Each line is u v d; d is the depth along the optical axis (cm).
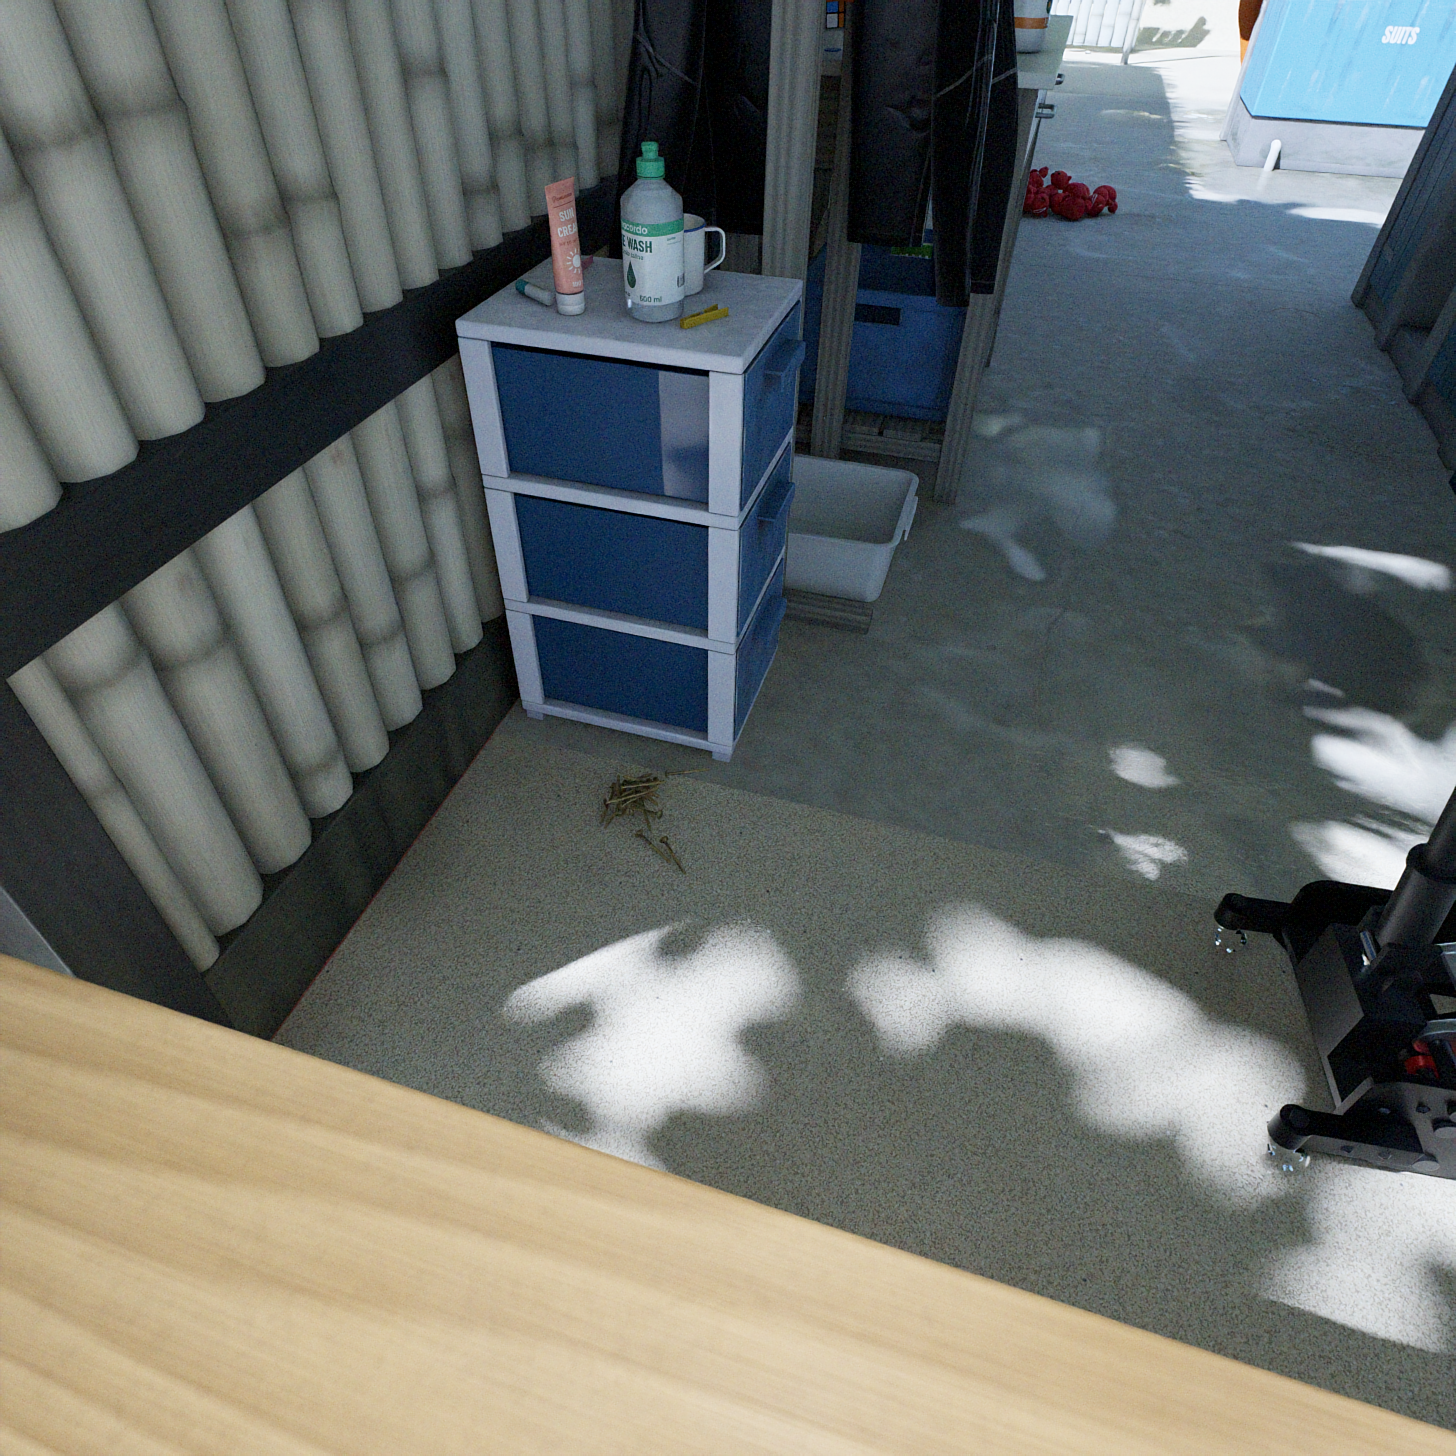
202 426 83.3
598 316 112.8
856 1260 21.8
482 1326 20.8
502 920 125.2
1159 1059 111.6
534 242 131.7
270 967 109.0
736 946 122.6
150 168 74.5
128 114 71.8
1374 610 180.6
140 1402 19.7
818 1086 108.6
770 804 141.3
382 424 108.5
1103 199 380.8
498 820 138.3
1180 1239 96.9
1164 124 532.8
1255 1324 91.3
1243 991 118.5
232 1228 22.2
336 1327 20.7
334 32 89.1
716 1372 20.2
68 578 73.8
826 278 179.4
